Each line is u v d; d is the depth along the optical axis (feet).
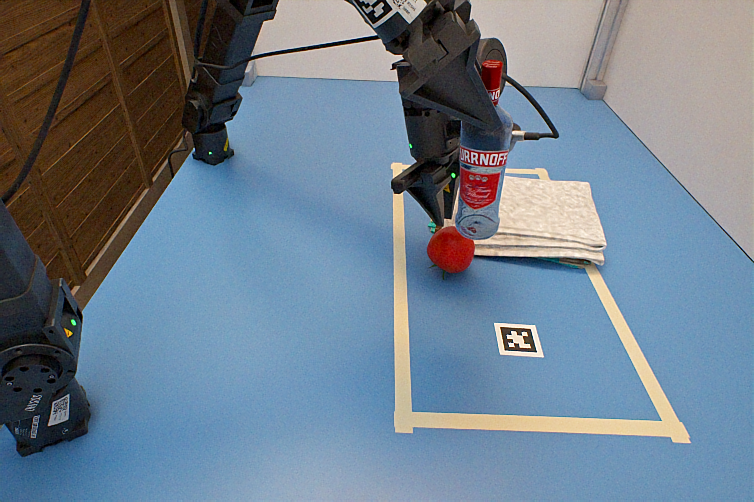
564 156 3.177
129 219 5.819
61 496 1.404
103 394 1.667
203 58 2.471
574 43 3.962
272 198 2.662
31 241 4.211
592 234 2.269
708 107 2.731
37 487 1.422
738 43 2.532
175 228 2.416
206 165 2.919
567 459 1.541
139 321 1.929
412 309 2.033
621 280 2.227
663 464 1.543
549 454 1.552
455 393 1.716
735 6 2.567
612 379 1.790
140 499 1.403
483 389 1.734
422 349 1.867
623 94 3.660
